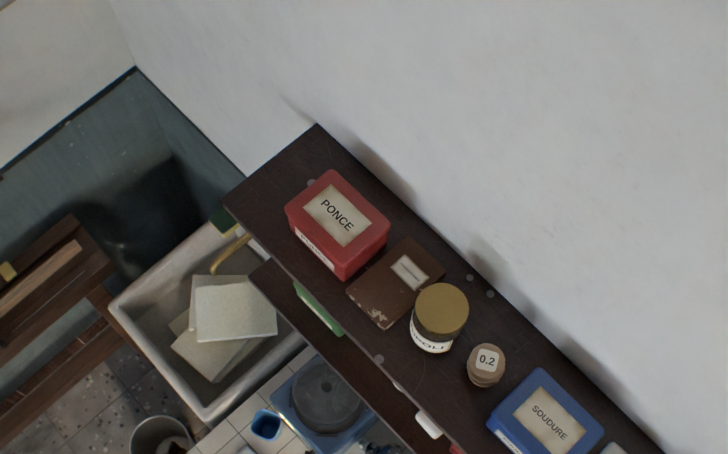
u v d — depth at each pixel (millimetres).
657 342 848
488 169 891
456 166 949
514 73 720
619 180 704
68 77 1786
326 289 1114
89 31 1726
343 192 1090
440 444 1351
